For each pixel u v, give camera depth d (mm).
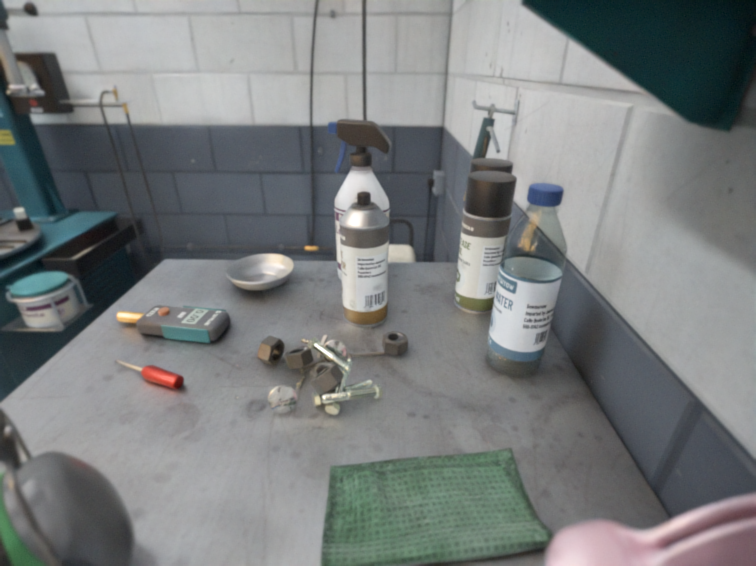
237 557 308
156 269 740
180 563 304
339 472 370
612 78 440
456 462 380
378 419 428
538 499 349
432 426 420
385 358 517
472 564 304
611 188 444
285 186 1868
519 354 468
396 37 1588
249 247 1991
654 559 180
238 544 316
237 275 696
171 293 663
